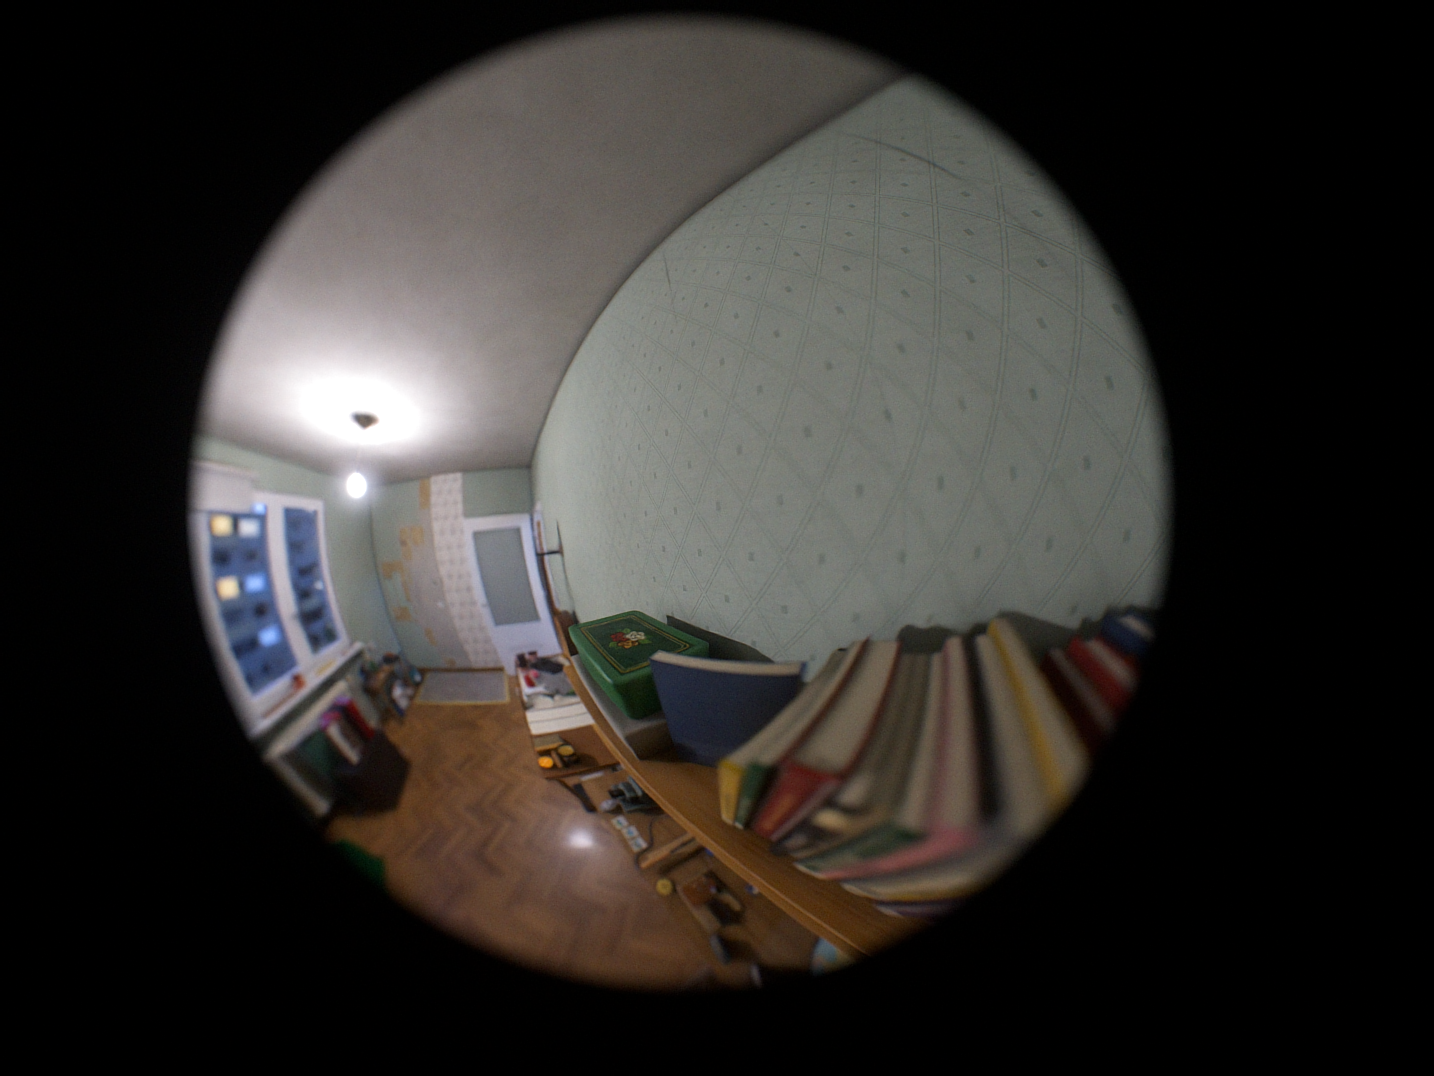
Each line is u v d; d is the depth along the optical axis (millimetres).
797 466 226
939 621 92
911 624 119
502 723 1007
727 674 149
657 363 394
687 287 309
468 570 2011
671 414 374
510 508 2477
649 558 460
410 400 511
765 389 242
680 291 324
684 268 305
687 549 370
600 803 278
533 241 211
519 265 274
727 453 296
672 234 311
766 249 172
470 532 1990
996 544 50
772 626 256
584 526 780
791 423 224
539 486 1842
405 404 503
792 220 114
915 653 105
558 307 541
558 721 784
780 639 245
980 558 65
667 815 252
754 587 277
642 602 505
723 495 307
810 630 215
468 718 817
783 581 245
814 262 134
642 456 450
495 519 2228
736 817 51
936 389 90
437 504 1793
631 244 340
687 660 174
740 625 296
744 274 217
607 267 419
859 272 100
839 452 188
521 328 567
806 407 208
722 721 151
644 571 481
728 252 221
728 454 295
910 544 133
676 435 369
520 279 331
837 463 191
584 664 324
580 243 286
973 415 63
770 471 251
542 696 990
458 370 587
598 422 623
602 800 298
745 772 56
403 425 632
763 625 266
